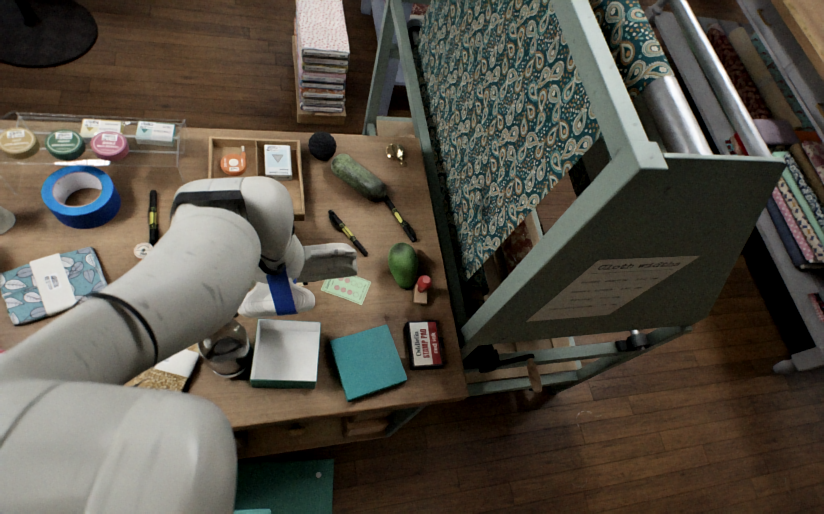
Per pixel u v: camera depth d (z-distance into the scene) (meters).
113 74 2.147
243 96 2.278
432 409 1.870
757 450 2.169
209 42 2.365
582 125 0.819
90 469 0.158
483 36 1.146
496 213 1.094
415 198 1.170
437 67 1.411
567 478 1.890
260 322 0.904
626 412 2.081
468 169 1.226
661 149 0.766
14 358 0.198
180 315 0.289
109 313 0.252
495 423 1.910
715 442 2.131
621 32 0.734
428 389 0.975
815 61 2.079
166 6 2.392
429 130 1.474
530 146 0.965
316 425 1.645
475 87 1.186
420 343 0.994
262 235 0.440
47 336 0.218
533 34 0.952
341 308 1.002
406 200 1.161
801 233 2.324
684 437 2.101
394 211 1.126
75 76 2.093
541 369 1.780
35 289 0.855
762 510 2.047
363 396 0.933
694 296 1.089
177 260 0.302
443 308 1.062
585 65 0.617
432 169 1.307
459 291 1.166
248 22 2.487
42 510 0.150
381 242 1.094
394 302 1.038
